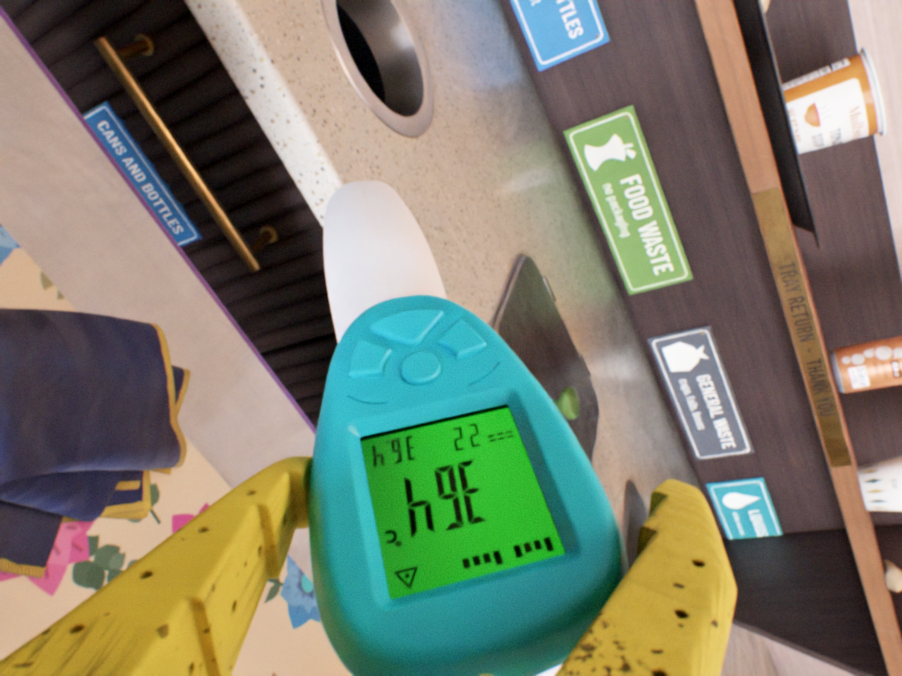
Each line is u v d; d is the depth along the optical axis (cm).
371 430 11.7
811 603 125.1
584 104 100.7
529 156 91.6
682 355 120.7
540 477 11.0
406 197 59.9
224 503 10.3
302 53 51.1
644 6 91.3
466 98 77.0
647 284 114.5
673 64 94.5
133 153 58.8
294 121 49.4
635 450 104.0
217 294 66.1
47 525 33.7
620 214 108.6
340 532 10.2
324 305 63.3
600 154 103.9
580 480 10.7
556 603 9.4
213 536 9.5
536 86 101.1
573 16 93.9
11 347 32.3
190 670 8.5
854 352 85.1
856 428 120.4
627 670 7.3
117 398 36.9
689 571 8.7
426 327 13.0
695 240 108.3
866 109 68.4
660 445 117.9
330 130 52.0
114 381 36.9
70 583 34.4
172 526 40.1
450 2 79.3
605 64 96.8
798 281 75.2
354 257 17.0
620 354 108.8
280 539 10.8
